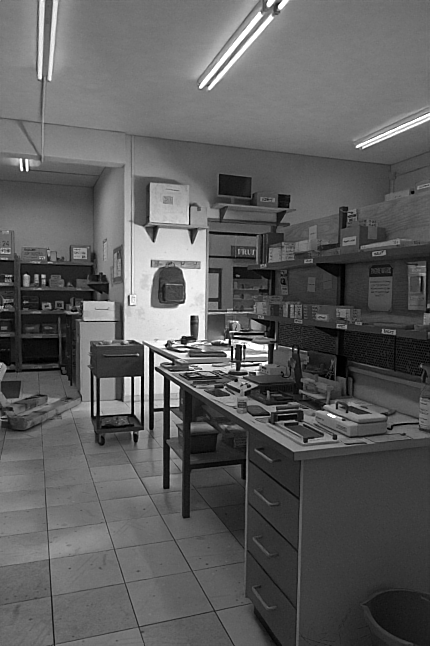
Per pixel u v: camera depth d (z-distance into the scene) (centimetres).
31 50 361.0
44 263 768.4
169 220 549.9
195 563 232.4
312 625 156.5
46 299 819.8
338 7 302.1
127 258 560.2
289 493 159.6
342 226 230.2
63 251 823.1
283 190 616.9
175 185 549.3
